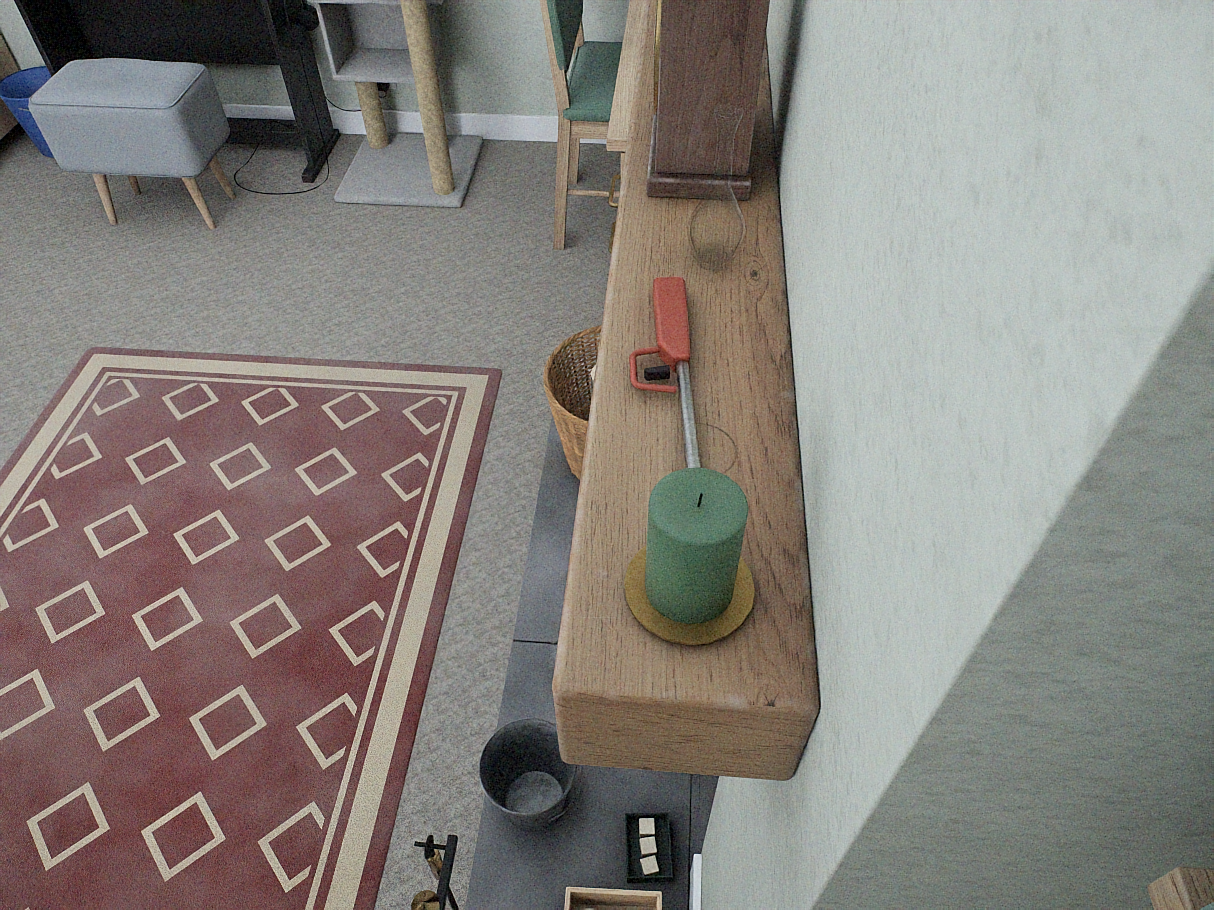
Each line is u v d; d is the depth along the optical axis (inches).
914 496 14.69
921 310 14.93
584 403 86.21
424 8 99.06
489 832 62.38
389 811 63.93
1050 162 10.11
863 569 17.96
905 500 15.21
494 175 121.52
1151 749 13.46
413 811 64.16
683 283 31.01
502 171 122.20
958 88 13.65
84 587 76.85
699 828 62.50
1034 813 15.73
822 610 22.01
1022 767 14.33
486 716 69.00
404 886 60.77
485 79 121.84
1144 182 8.05
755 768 24.03
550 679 70.22
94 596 76.23
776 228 34.55
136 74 103.71
